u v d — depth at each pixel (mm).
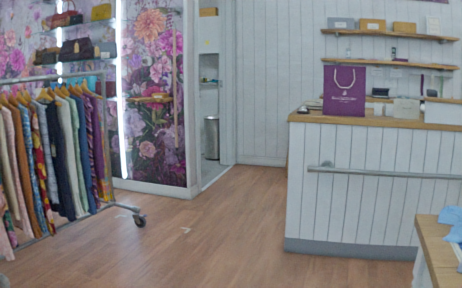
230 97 4135
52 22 3137
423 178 1774
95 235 2410
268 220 2735
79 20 2950
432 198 1855
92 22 2999
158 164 3234
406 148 1862
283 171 4021
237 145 4342
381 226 1991
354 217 2041
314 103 2257
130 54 3122
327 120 1979
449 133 1754
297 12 3796
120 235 2440
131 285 1824
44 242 2216
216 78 6436
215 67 6402
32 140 1771
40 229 1823
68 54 3098
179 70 2986
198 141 3259
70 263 1988
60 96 2066
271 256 2181
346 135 1972
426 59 3400
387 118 1926
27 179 1688
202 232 2538
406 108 1913
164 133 3150
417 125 1802
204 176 3870
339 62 3743
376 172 1860
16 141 1651
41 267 1887
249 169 4120
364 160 1961
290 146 2097
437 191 1833
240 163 4357
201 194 3323
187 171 3139
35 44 3545
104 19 2806
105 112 2512
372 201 1985
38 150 1765
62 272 1871
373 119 1889
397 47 3495
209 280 1915
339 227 2084
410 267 1881
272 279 1915
